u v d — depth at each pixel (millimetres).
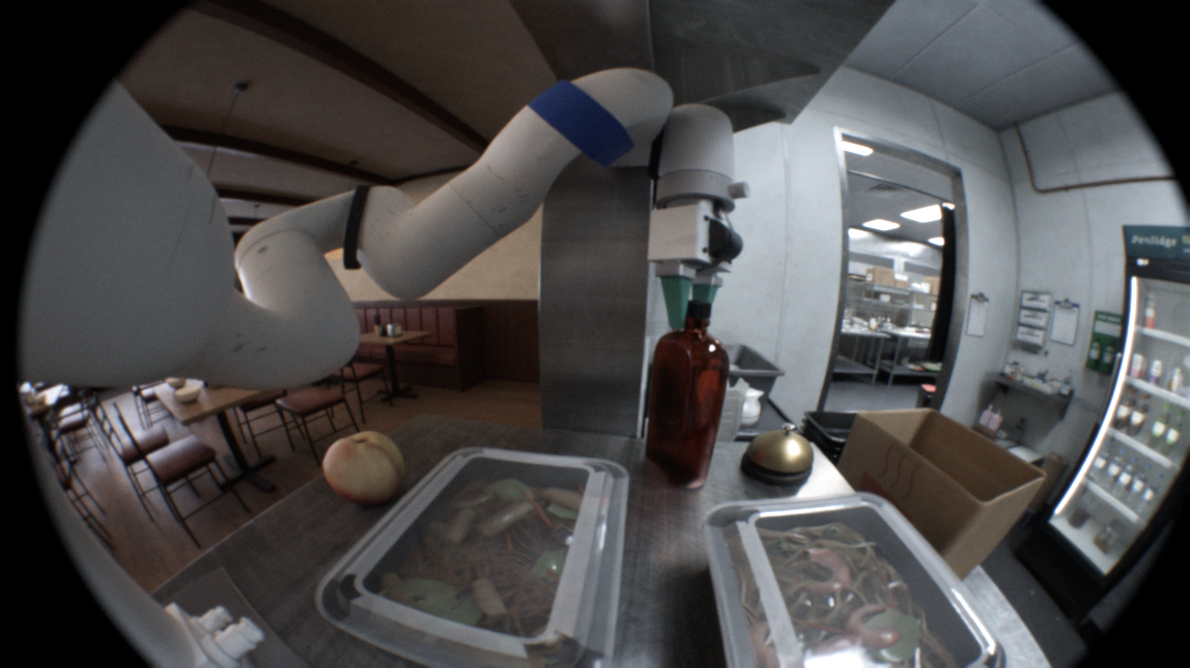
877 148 1237
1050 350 909
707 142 243
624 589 175
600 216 361
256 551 119
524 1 140
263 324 142
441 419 443
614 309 388
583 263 378
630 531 241
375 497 216
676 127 249
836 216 1354
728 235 255
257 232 155
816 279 1460
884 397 3289
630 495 295
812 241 1412
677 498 290
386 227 234
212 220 51
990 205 1093
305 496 212
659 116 211
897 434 432
